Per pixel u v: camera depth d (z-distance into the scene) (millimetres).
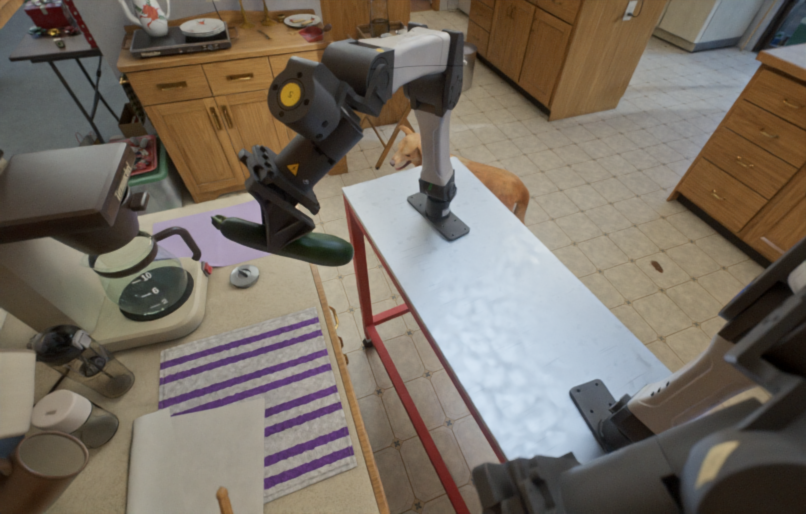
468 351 745
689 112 3284
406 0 2442
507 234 961
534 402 682
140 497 558
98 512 555
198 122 2020
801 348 155
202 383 681
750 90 1885
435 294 834
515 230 971
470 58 3246
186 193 2446
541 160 2767
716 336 389
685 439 177
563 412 671
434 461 1257
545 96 3027
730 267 2123
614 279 2050
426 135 741
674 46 4281
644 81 3670
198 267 807
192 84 1881
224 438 621
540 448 632
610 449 618
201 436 622
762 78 1828
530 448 631
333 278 2016
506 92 3461
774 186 1899
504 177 1861
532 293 841
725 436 141
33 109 3096
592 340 767
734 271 2105
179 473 586
